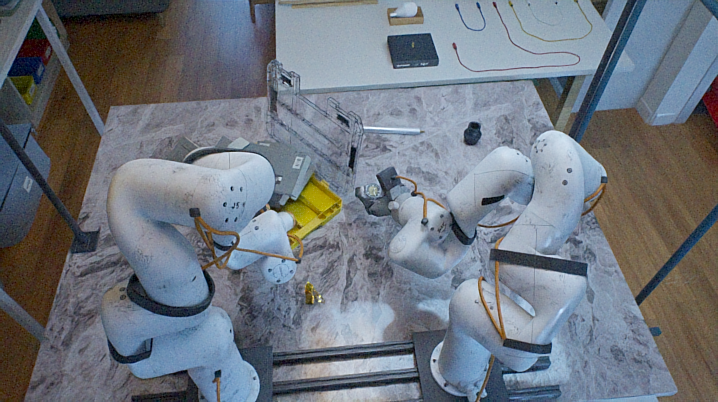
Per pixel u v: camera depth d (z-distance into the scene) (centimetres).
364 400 112.3
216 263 85.3
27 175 235.4
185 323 79.8
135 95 289.0
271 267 106.5
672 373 194.0
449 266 111.7
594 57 187.3
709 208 241.5
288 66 183.8
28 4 199.8
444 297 127.5
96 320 123.6
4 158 230.4
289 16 202.8
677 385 191.3
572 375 115.8
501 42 192.8
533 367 116.1
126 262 133.4
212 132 162.5
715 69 249.1
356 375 113.6
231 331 88.8
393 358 118.0
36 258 224.0
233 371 96.9
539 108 169.7
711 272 220.6
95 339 120.7
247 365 113.2
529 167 99.7
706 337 202.8
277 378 115.2
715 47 240.0
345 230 139.7
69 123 275.1
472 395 106.9
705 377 193.2
